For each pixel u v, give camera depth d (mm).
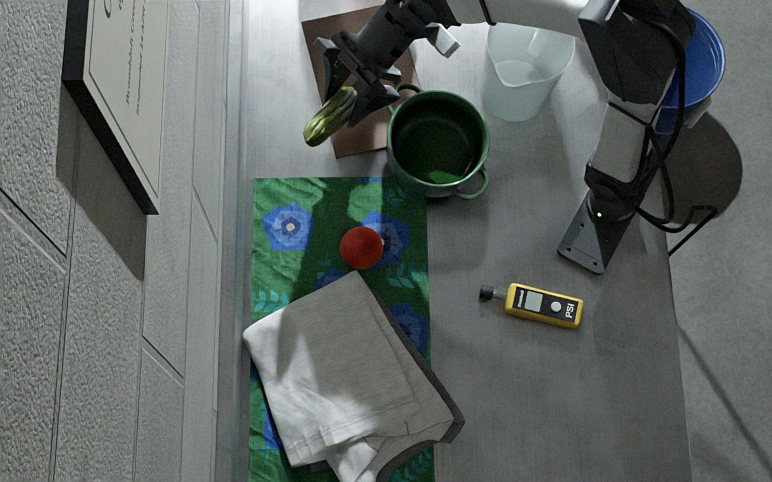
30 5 495
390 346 1248
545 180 1357
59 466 537
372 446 1227
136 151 684
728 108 2390
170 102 886
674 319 1303
